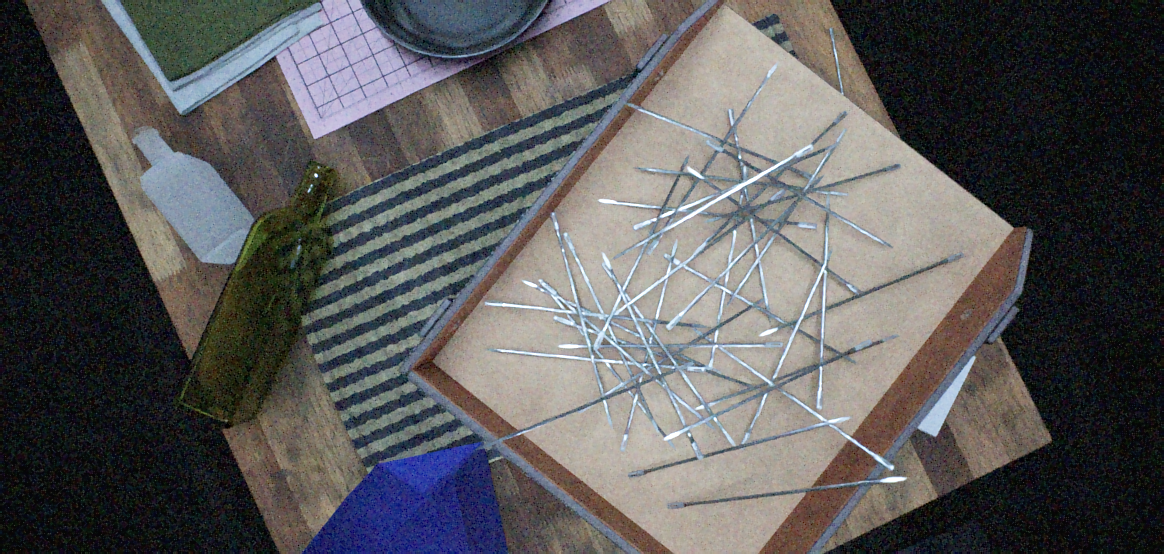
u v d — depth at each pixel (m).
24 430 1.478
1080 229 1.486
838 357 0.405
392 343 0.640
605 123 0.388
